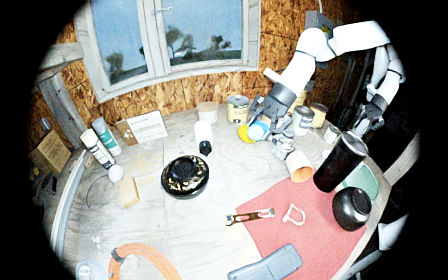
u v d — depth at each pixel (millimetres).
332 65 863
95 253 178
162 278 181
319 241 222
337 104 1346
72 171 386
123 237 245
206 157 483
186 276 193
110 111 603
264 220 298
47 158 297
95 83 468
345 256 161
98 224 254
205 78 704
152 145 547
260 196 352
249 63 775
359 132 495
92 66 414
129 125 485
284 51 695
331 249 194
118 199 337
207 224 300
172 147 531
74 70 331
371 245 532
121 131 485
